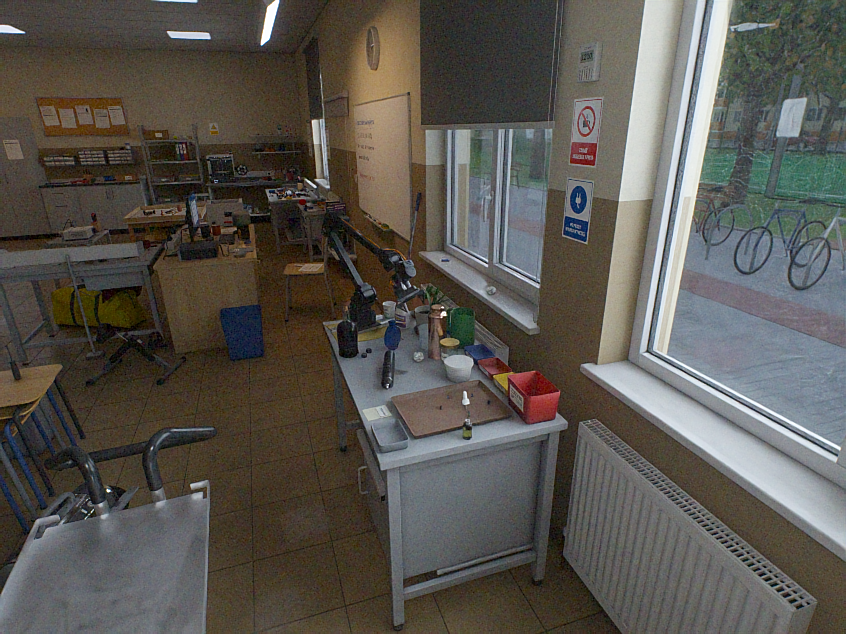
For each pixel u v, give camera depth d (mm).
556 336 1922
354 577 1965
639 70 1369
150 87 8544
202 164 9200
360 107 4533
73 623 826
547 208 1868
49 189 8112
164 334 4360
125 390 3423
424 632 1746
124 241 8130
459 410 1695
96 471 1048
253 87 9032
